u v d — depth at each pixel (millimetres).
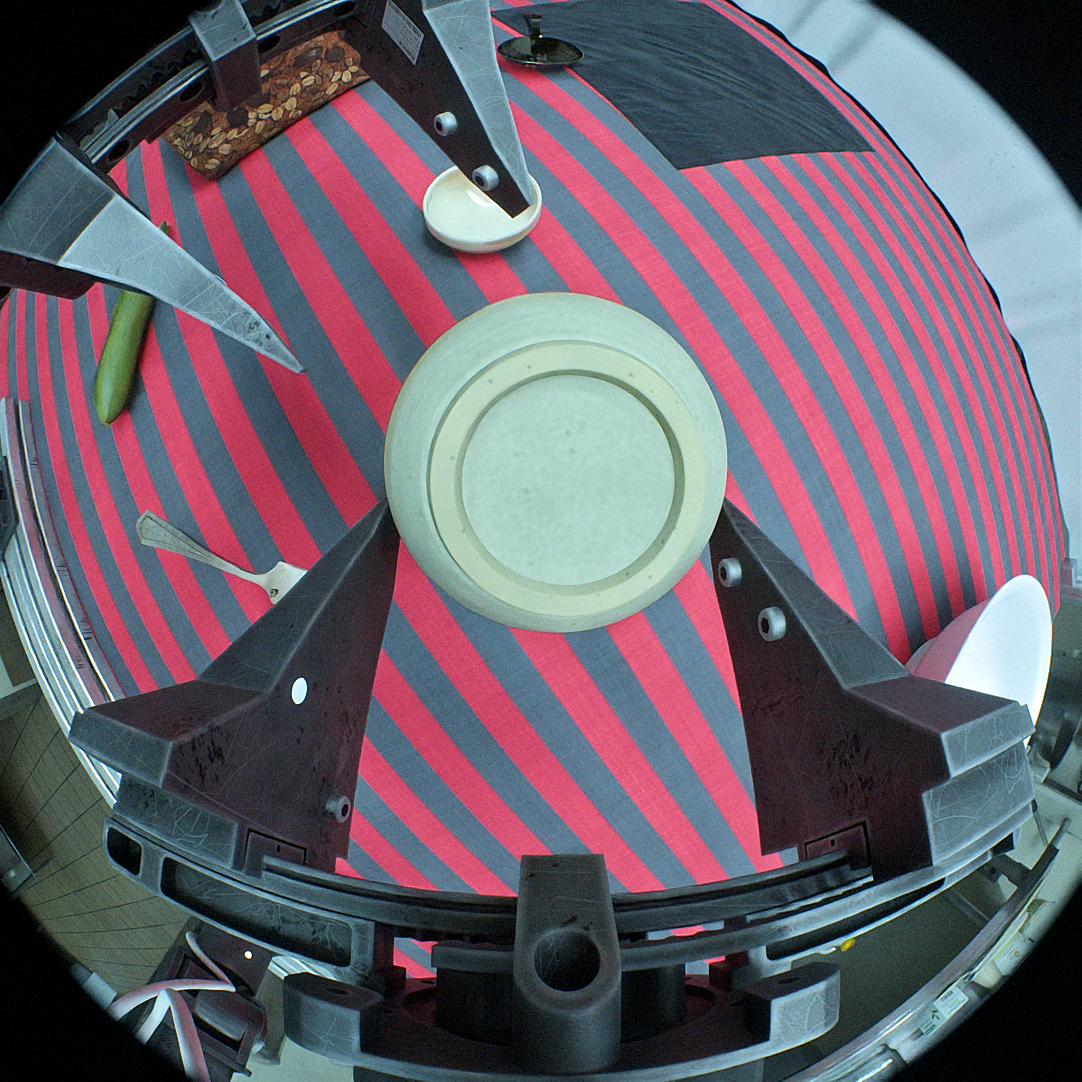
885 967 645
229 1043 95
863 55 179
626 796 280
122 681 244
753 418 269
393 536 105
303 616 72
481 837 274
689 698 278
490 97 59
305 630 70
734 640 96
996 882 573
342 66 186
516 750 271
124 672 244
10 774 891
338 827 78
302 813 66
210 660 251
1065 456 288
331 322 244
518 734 271
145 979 1027
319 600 75
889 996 525
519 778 273
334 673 79
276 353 68
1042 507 312
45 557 212
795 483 275
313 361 245
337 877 50
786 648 75
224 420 241
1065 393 249
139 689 246
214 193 222
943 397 284
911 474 284
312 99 204
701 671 278
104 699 224
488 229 239
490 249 223
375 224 240
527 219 233
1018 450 301
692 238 257
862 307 271
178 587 245
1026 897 267
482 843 275
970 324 285
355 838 267
